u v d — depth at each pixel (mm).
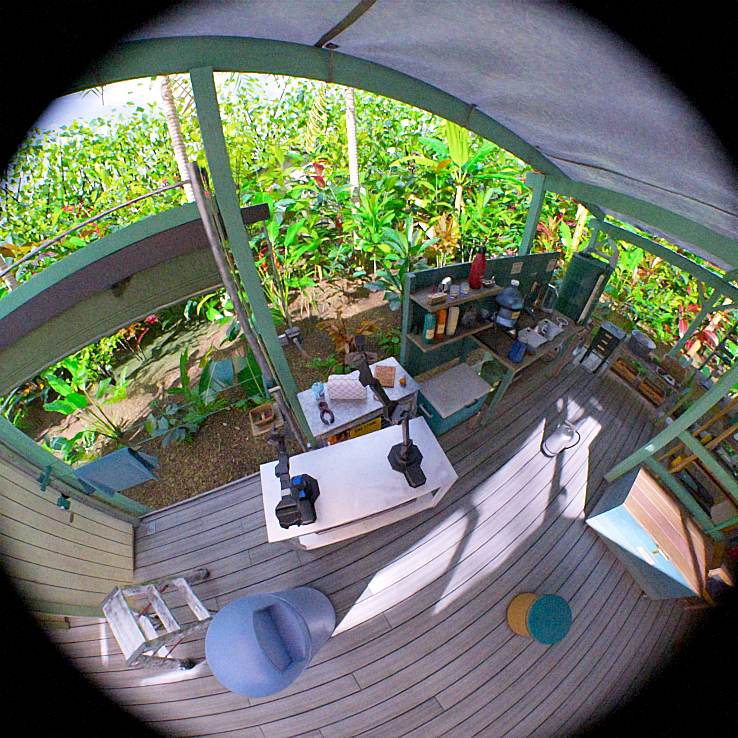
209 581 1330
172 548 1465
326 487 1261
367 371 1000
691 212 672
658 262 3413
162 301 891
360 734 626
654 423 2108
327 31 387
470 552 1537
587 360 3066
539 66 355
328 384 1505
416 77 694
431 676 913
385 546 1622
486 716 644
